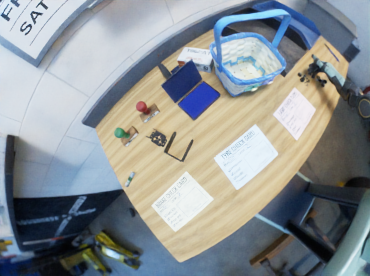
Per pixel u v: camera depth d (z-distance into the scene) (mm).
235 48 312
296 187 796
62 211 673
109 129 442
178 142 374
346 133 893
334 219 752
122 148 412
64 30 148
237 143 337
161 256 1144
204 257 1058
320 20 379
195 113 367
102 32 236
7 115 122
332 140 956
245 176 317
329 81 291
